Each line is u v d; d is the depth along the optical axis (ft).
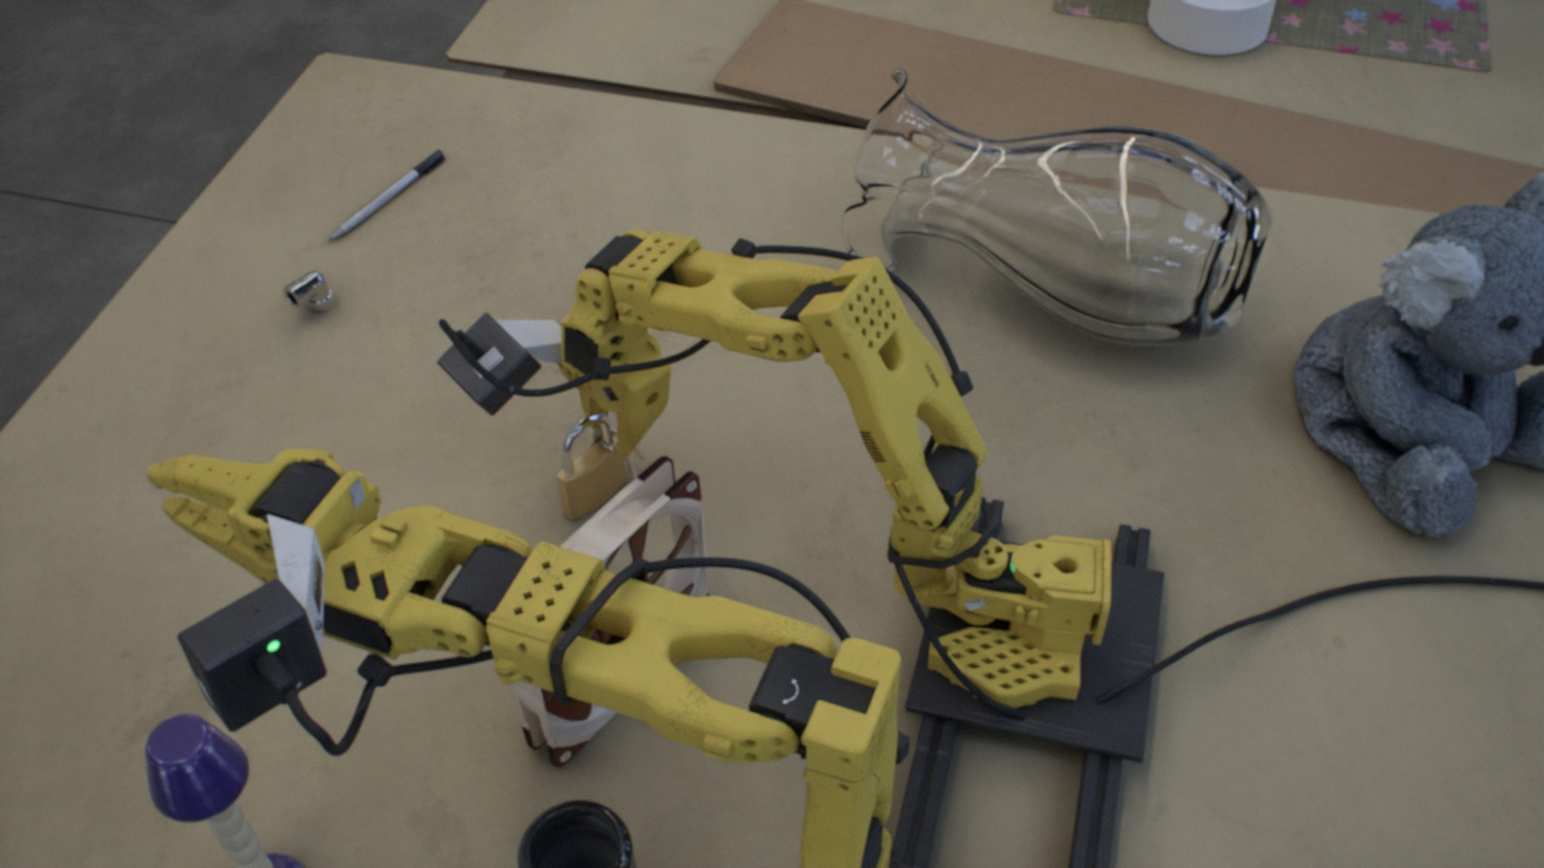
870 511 3.212
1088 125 5.218
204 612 3.051
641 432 3.040
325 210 3.957
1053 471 3.283
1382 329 3.108
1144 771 2.768
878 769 1.967
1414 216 3.874
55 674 2.951
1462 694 2.872
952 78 5.430
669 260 2.659
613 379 2.884
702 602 1.957
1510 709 2.847
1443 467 2.990
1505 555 3.103
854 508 3.218
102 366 3.557
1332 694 2.877
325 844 2.690
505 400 2.810
